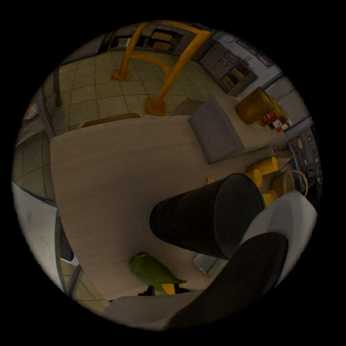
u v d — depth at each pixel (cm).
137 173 30.5
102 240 23.3
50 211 22.8
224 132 32.0
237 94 234.0
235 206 19.6
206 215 12.1
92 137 28.3
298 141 138.2
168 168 34.1
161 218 22.0
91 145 27.7
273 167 37.0
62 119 92.7
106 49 146.1
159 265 21.9
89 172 26.1
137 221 27.4
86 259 20.4
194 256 29.9
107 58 138.0
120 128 31.9
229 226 20.0
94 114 108.1
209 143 37.5
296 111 240.6
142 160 31.9
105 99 117.1
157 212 24.7
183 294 9.8
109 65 134.3
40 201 21.9
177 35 163.3
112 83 126.5
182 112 80.9
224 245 17.6
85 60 120.9
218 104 29.5
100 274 20.4
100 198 25.7
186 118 42.3
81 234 21.8
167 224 19.7
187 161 37.1
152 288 14.5
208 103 33.0
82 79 111.5
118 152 30.0
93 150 27.7
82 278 65.0
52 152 23.0
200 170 38.1
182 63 81.2
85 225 22.7
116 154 29.7
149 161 32.5
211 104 32.3
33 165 71.3
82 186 24.7
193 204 15.0
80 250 20.5
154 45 171.8
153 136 35.1
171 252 28.1
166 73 108.7
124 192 28.1
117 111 118.8
